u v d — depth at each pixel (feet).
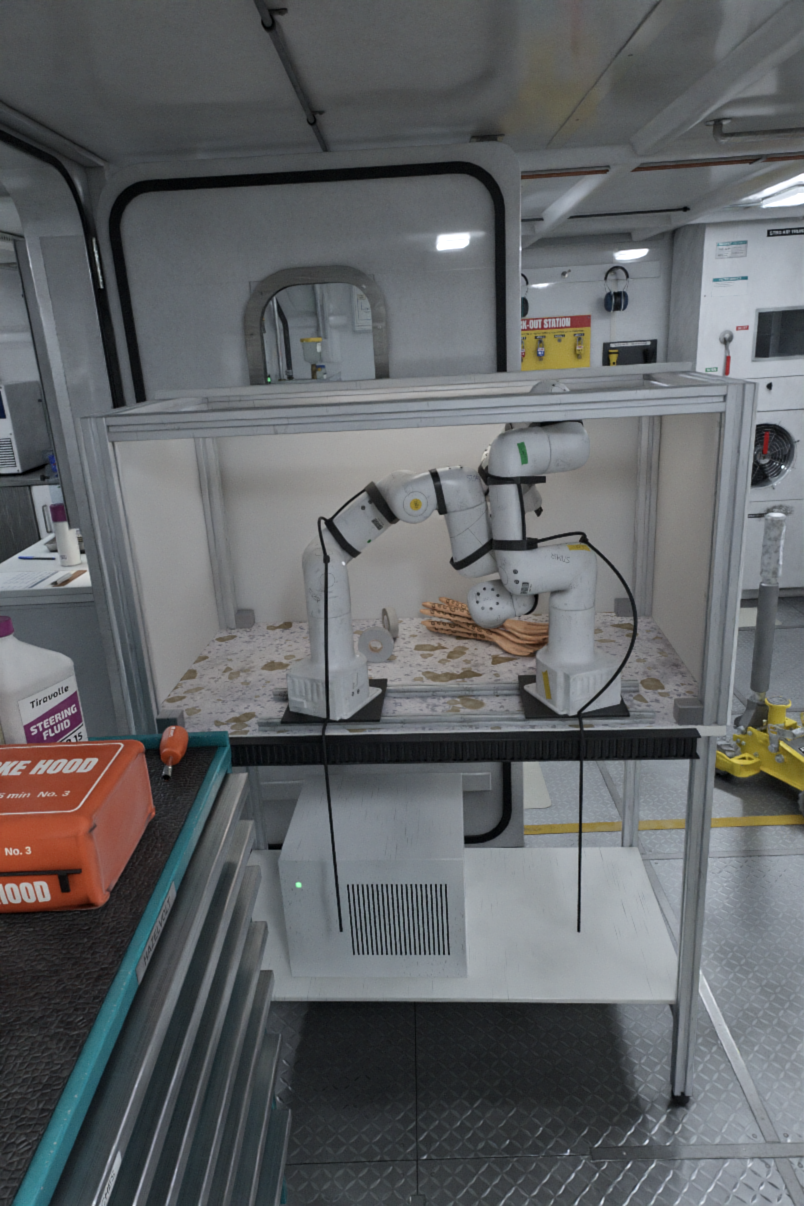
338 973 5.764
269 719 4.852
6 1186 1.893
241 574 6.587
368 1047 6.123
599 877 6.648
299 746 4.720
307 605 4.765
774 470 14.363
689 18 4.157
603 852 6.955
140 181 6.319
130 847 3.020
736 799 8.943
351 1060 6.024
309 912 5.611
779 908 7.299
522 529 4.373
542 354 14.998
